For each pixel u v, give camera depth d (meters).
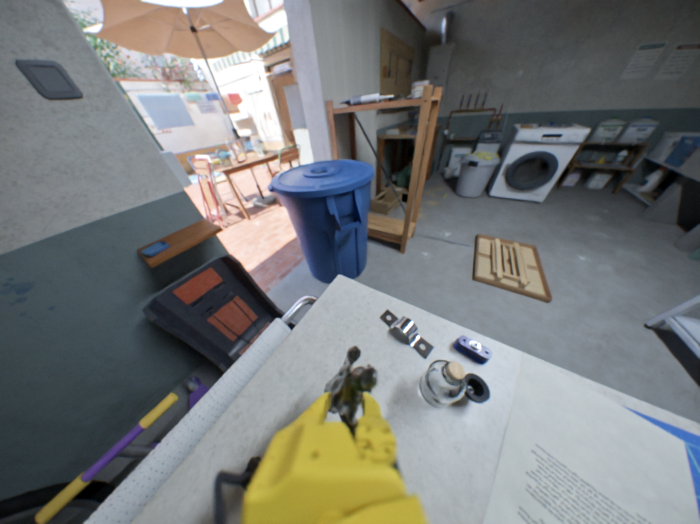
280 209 2.752
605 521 0.141
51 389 0.582
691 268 1.235
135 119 0.592
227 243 2.106
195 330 0.825
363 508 0.060
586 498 0.152
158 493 0.178
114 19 1.331
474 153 2.279
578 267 1.358
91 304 0.620
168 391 0.929
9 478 0.534
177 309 0.771
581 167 2.361
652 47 1.682
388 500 0.061
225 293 0.936
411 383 0.240
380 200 2.520
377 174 2.460
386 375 0.250
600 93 2.023
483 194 2.538
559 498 0.154
